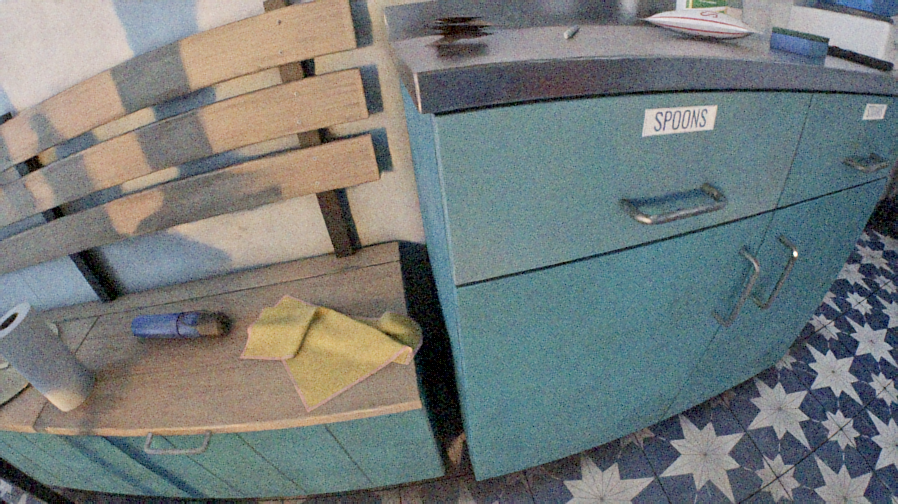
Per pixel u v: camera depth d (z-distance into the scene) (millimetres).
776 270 446
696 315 454
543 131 258
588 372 472
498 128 252
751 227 371
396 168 706
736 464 621
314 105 558
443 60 253
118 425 433
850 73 259
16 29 374
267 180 615
